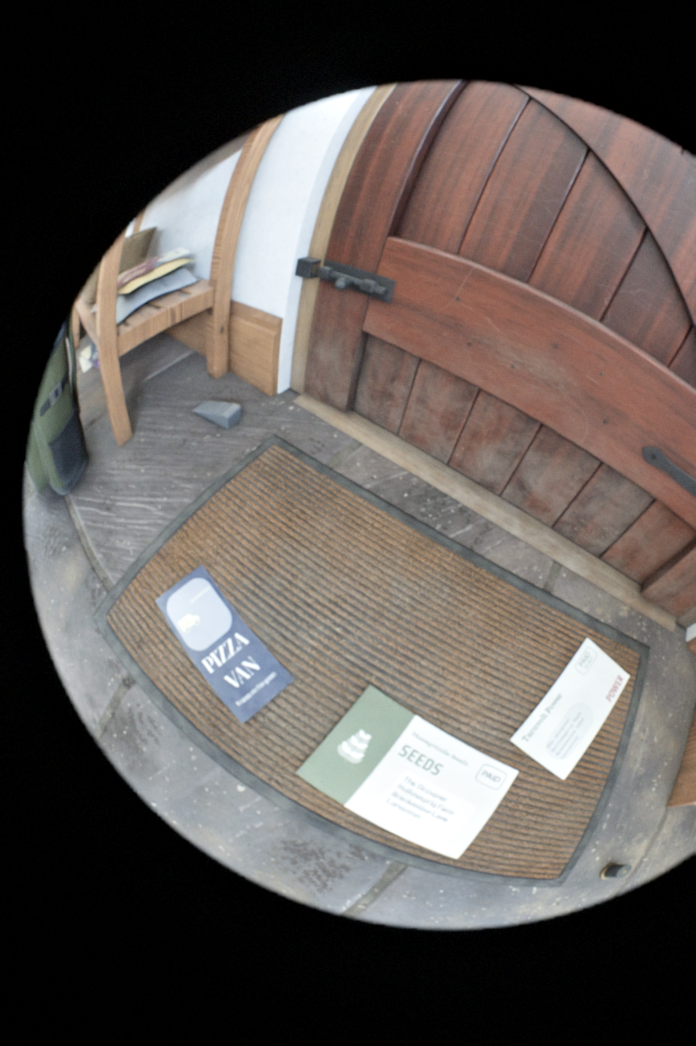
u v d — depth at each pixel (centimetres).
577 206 33.6
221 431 61.4
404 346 56.9
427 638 49.6
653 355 42.5
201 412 60.9
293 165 35.9
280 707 37.1
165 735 27.4
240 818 24.4
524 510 69.7
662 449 47.8
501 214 38.8
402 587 53.5
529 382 51.8
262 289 56.7
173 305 45.4
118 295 37.2
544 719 45.5
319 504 57.9
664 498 52.0
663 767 43.1
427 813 32.8
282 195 41.2
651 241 32.2
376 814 31.1
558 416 53.0
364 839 28.3
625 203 30.0
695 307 33.6
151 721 27.5
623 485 56.9
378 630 48.3
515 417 59.0
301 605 46.8
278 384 70.7
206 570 44.5
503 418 60.1
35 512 30.3
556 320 44.2
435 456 71.4
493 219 39.8
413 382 63.8
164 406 60.3
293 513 55.4
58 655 21.3
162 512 47.2
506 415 59.5
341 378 66.6
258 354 65.1
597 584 65.3
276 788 29.6
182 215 48.2
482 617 54.2
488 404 59.7
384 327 56.1
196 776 25.8
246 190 38.1
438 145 32.8
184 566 43.2
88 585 33.2
